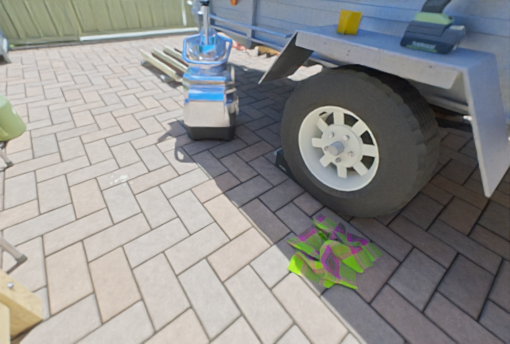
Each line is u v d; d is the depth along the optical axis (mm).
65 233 895
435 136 688
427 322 715
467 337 690
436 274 834
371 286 790
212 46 1120
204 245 881
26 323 649
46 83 2000
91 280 771
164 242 885
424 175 683
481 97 527
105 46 2999
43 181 1109
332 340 668
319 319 707
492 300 777
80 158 1246
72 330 661
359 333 684
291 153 1072
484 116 534
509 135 759
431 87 748
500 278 833
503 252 915
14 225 920
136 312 700
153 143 1382
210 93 1165
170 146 1367
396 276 821
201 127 1347
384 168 740
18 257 784
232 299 743
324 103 839
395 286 794
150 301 725
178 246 874
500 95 609
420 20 583
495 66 594
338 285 787
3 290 567
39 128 1460
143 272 794
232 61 2723
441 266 858
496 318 734
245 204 1054
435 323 716
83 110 1660
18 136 1379
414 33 595
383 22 786
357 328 693
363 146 835
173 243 883
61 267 796
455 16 644
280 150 1201
